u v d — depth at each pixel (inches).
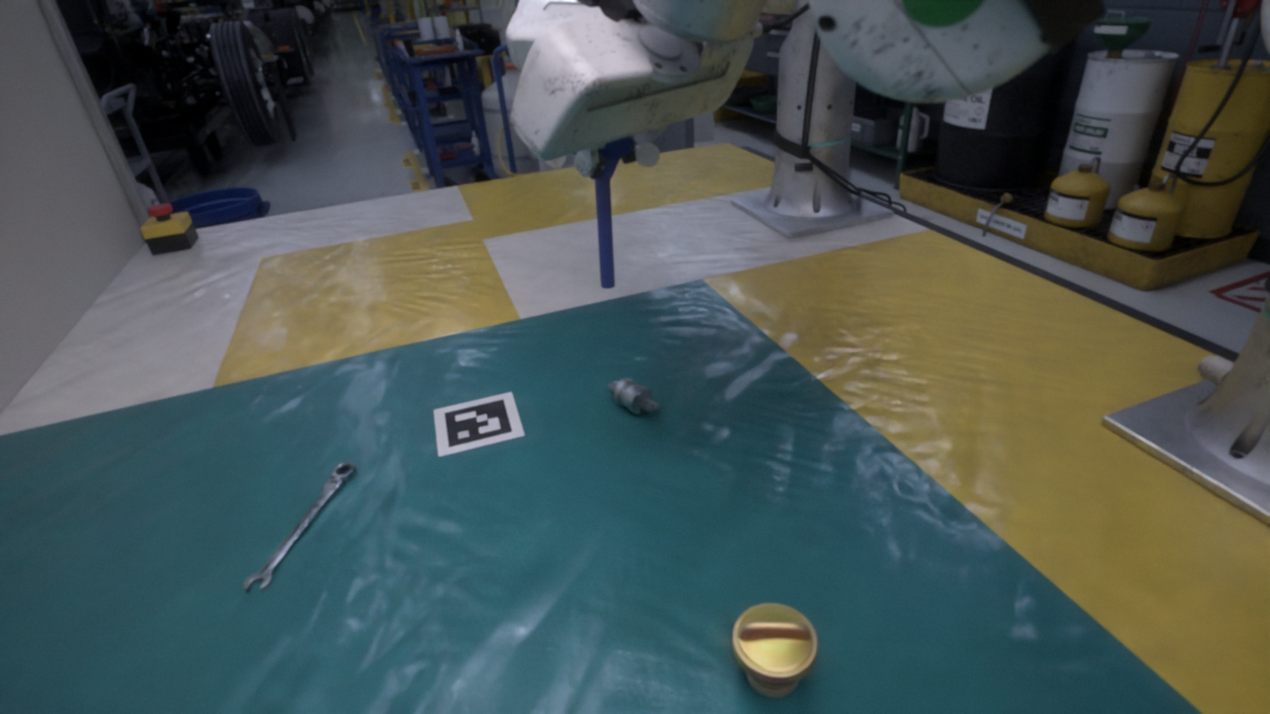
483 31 295.51
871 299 33.92
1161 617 17.08
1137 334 29.31
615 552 20.35
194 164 216.65
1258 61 103.62
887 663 16.56
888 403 26.08
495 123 155.62
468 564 20.30
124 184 48.42
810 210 43.36
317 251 45.70
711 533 20.77
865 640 17.16
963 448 23.45
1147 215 104.61
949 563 19.12
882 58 9.86
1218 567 18.29
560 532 21.23
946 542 19.81
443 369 30.62
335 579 20.10
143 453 26.39
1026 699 15.49
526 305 35.96
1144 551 18.97
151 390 30.70
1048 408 25.11
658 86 17.94
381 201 55.29
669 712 15.85
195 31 274.32
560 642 17.72
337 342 33.66
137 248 48.56
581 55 15.35
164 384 31.11
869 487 22.07
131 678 17.49
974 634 17.08
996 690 15.74
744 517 21.27
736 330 32.01
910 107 151.02
